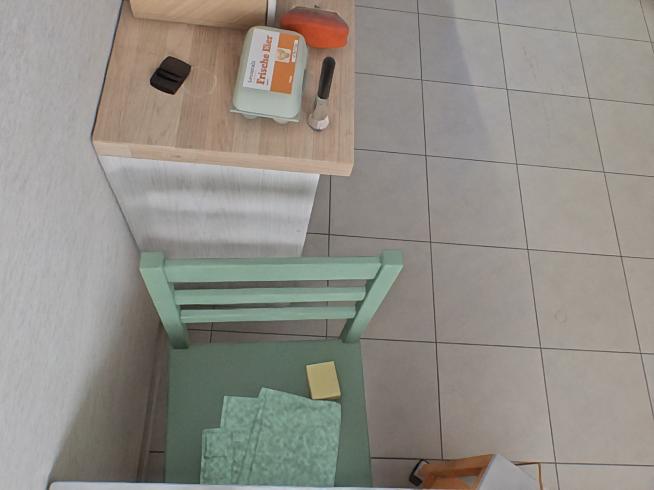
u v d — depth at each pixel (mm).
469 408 1659
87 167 864
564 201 2001
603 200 2026
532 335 1779
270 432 1102
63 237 785
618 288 1889
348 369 1199
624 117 2199
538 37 2309
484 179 1992
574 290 1864
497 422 1654
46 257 729
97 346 990
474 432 1633
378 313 1738
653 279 1922
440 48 2211
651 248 1971
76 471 924
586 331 1810
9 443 659
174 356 1161
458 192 1955
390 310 1748
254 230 1141
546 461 1628
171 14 954
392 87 2101
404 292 1778
